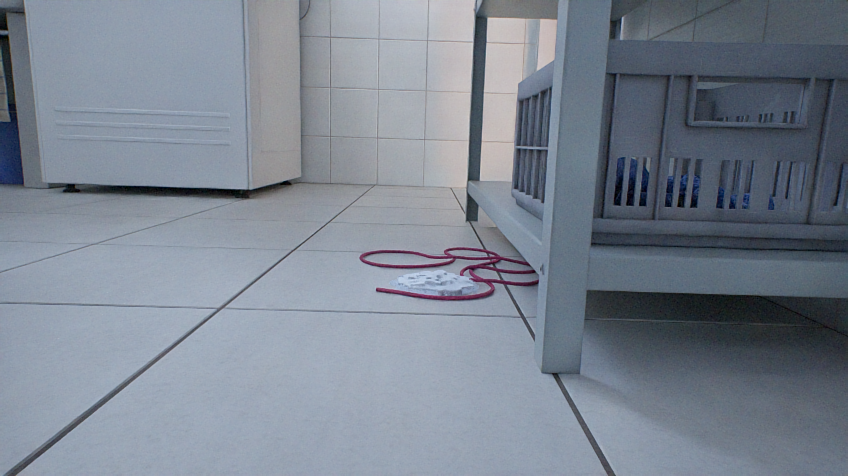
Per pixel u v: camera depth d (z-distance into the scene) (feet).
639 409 1.290
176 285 2.229
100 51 5.159
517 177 2.522
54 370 1.406
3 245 2.899
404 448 1.092
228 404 1.251
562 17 1.362
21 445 1.070
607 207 1.552
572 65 1.337
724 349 1.704
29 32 5.144
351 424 1.178
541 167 2.043
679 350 1.681
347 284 2.326
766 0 2.383
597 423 1.217
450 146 7.640
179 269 2.497
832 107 1.488
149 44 5.149
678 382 1.449
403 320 1.876
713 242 1.570
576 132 1.365
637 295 2.300
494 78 7.483
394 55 7.428
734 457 1.104
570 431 1.180
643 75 1.490
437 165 7.685
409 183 7.728
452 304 2.082
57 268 2.448
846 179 1.541
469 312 1.990
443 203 5.644
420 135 7.613
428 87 7.502
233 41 5.145
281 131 6.391
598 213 1.555
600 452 1.110
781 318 2.046
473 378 1.429
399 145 7.636
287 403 1.263
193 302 2.008
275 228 3.723
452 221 4.337
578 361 1.469
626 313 2.041
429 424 1.188
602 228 1.539
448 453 1.080
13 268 2.443
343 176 7.709
